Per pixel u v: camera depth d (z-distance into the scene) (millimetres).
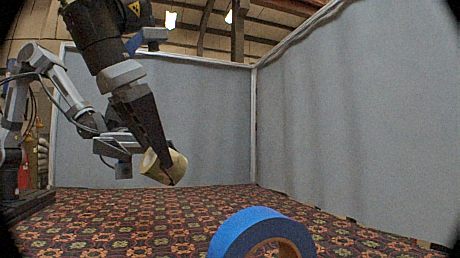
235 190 1028
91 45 235
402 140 486
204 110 1179
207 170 1164
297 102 878
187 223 574
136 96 228
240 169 1208
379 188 523
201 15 10471
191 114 1143
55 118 897
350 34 627
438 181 406
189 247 432
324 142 721
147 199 815
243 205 767
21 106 505
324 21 745
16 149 503
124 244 425
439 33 389
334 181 676
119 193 891
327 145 708
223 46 11882
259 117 1200
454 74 364
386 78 527
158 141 267
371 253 392
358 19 598
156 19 10576
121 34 278
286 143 959
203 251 417
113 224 533
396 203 485
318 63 767
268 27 11535
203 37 10785
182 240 465
